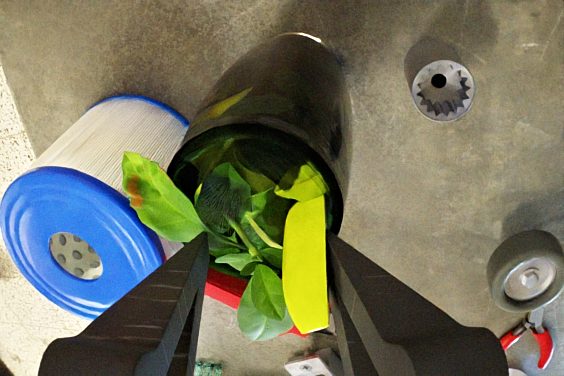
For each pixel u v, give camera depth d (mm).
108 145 243
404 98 277
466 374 76
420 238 327
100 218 221
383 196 314
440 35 254
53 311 1793
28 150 1374
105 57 286
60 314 1794
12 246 244
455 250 329
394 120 285
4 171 1436
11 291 1783
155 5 265
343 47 266
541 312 342
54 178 213
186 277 118
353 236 334
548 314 353
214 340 414
